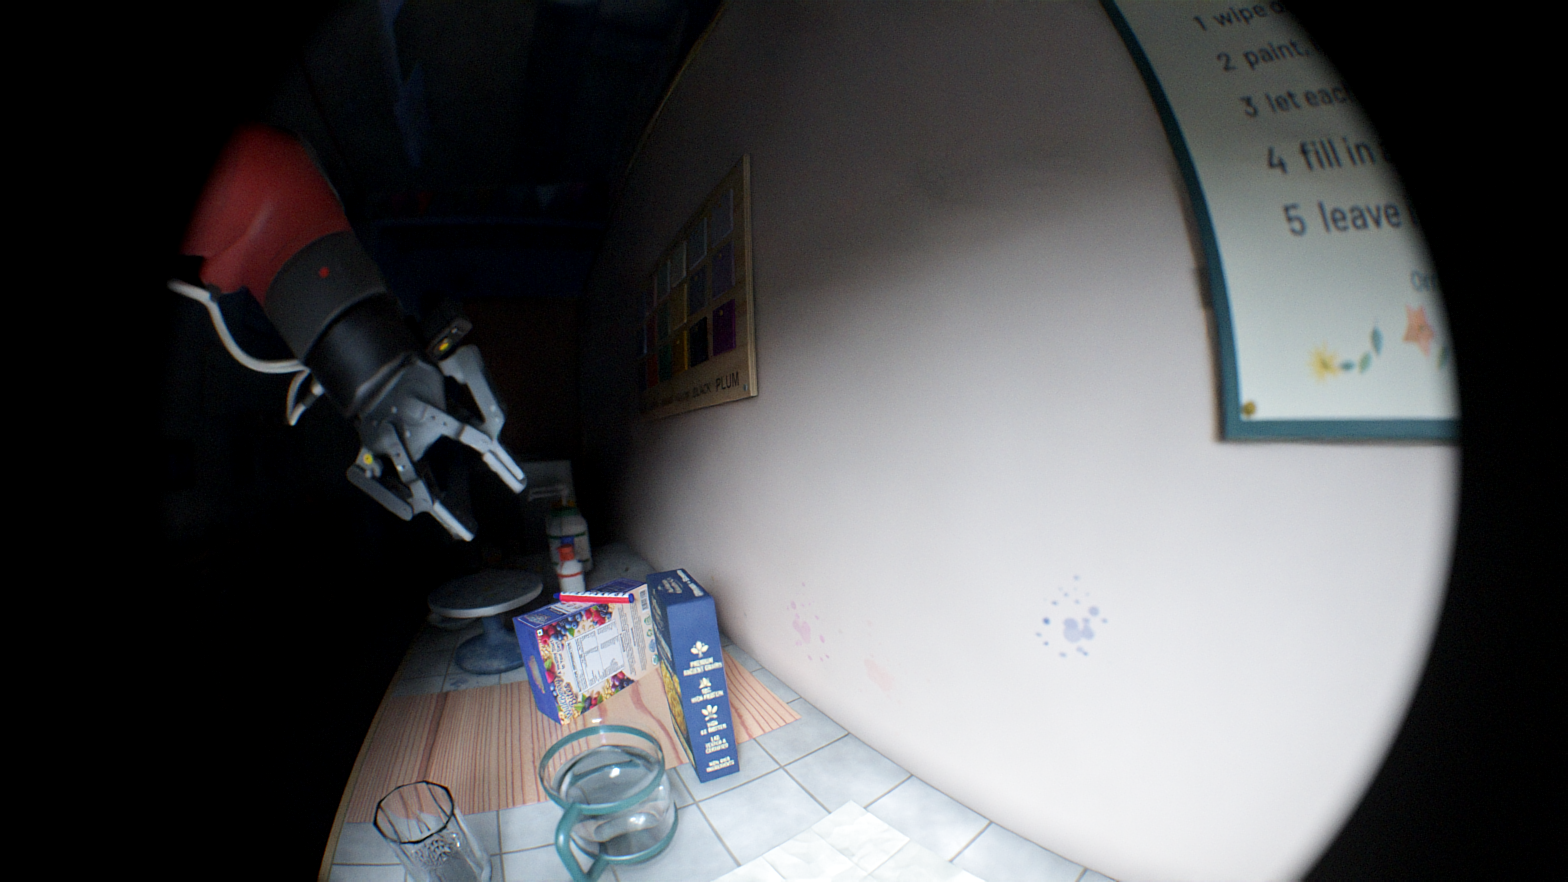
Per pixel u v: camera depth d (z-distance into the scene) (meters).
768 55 0.472
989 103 0.237
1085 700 0.220
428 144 1.942
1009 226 0.248
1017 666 0.266
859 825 0.290
